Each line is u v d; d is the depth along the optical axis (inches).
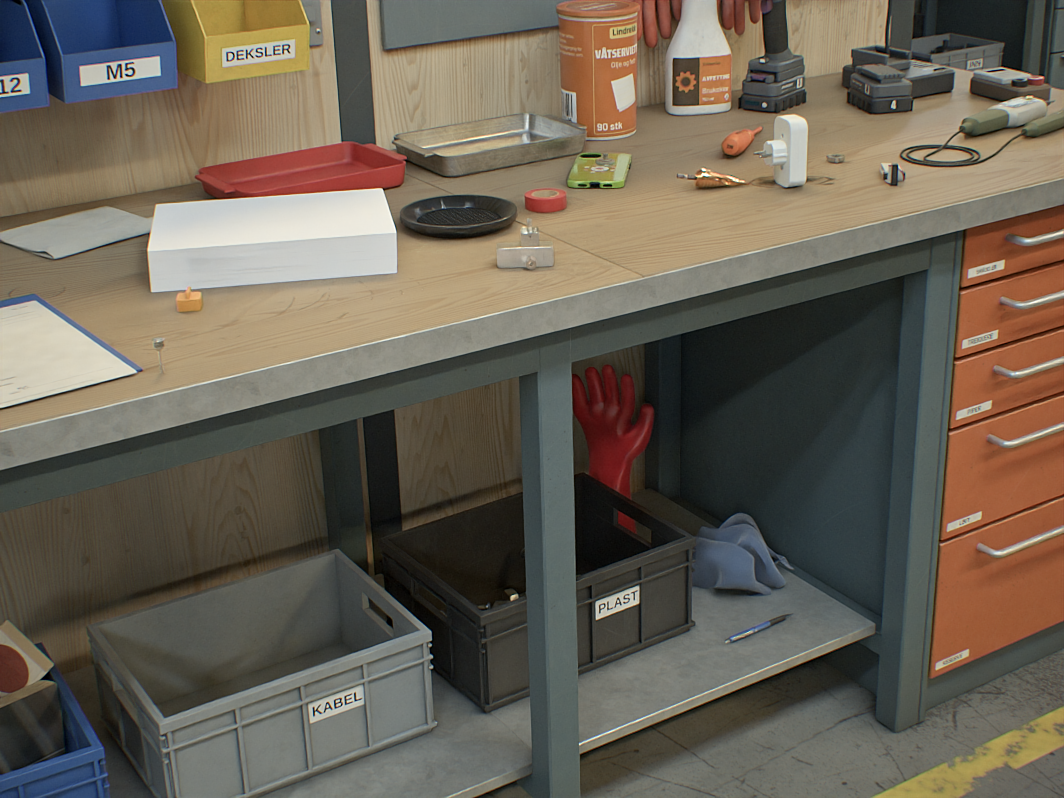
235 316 71.36
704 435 114.24
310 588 95.92
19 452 60.92
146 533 98.88
